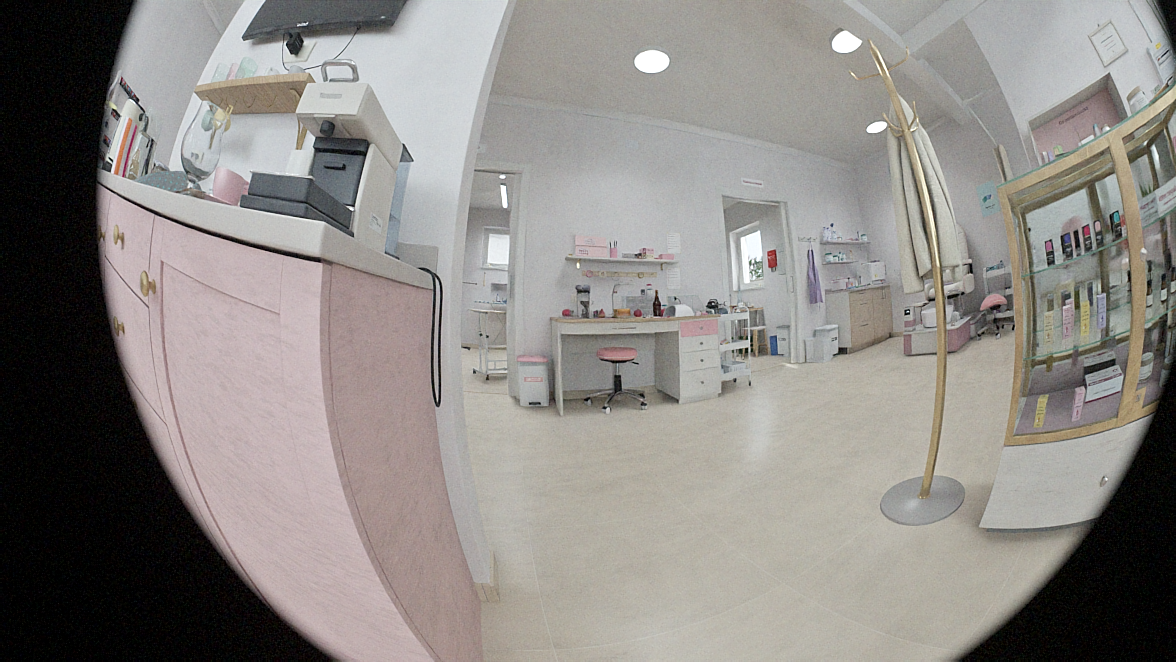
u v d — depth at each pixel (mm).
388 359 324
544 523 782
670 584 487
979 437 678
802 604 306
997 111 2524
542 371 2436
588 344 2840
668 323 2636
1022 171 2206
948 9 1678
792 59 2776
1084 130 675
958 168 3193
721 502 943
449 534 353
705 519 833
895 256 4149
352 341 234
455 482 460
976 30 1481
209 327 99
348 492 134
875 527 515
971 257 2906
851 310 3646
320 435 140
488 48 783
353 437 184
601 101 3461
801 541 587
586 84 3167
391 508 198
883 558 357
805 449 1294
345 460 154
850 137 4160
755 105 3549
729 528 753
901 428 1156
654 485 1137
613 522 834
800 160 4645
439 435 489
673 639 264
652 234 3444
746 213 5952
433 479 385
